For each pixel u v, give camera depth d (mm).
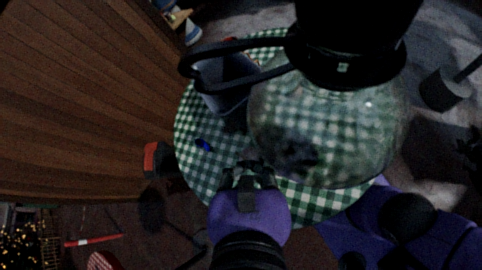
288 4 2064
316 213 257
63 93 683
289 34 57
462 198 556
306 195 276
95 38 701
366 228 253
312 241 999
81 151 960
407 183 837
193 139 435
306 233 1038
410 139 916
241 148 365
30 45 371
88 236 2251
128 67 1014
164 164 1378
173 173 1467
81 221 2576
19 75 378
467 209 502
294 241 1049
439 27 944
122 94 1085
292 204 280
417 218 142
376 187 287
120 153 1317
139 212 1786
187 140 443
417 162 842
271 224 104
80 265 2156
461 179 602
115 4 675
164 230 1535
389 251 263
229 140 386
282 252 85
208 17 2937
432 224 124
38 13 322
